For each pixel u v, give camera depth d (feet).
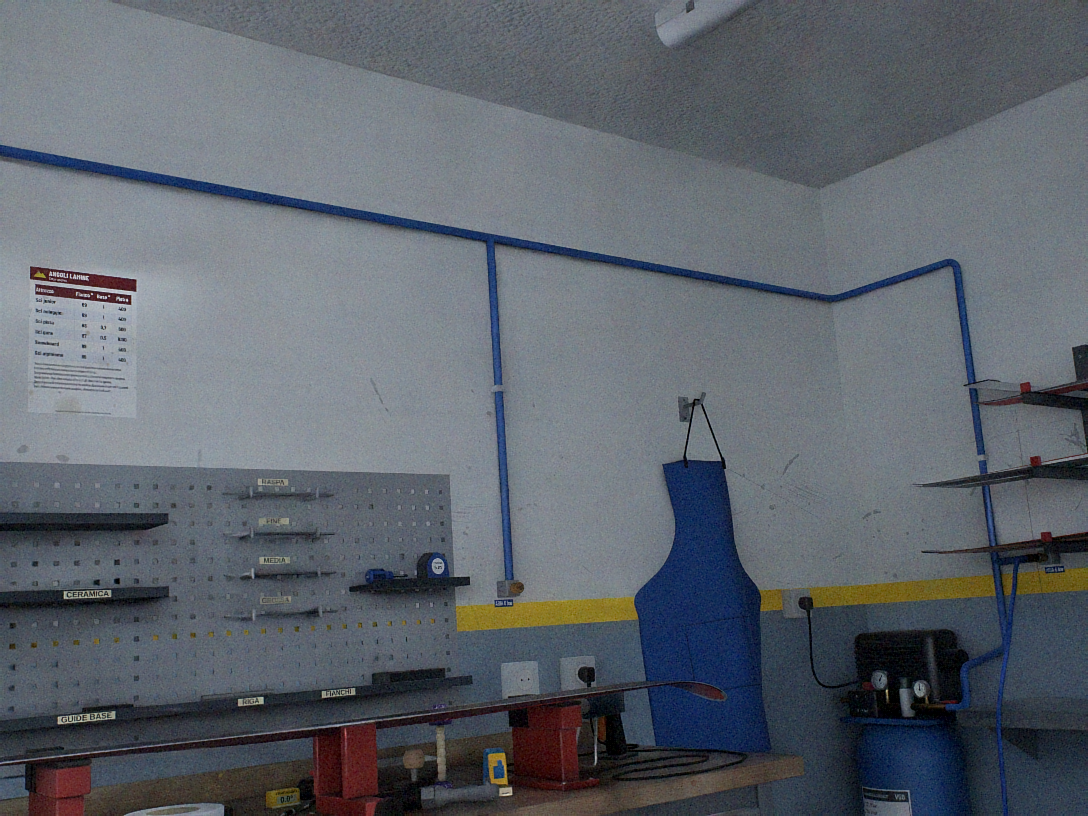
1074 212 10.477
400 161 9.500
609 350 10.522
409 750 7.779
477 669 9.065
